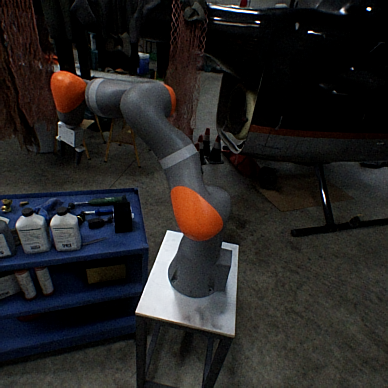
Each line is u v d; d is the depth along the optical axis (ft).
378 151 10.027
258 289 7.137
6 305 4.237
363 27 7.309
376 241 9.517
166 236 4.286
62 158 11.590
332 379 5.495
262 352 5.771
